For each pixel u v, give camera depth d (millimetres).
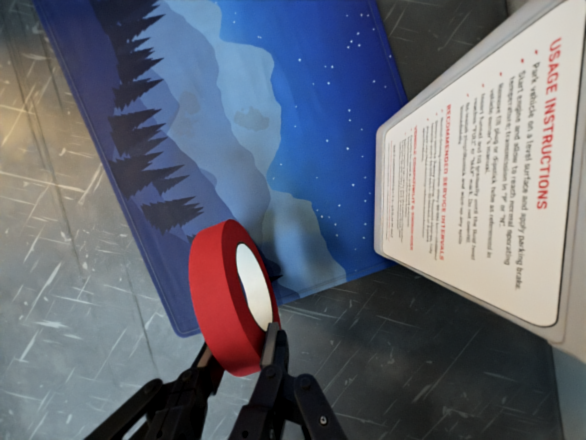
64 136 247
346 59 226
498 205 95
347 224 240
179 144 240
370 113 229
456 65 118
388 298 248
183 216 247
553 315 76
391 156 194
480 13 220
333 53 226
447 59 225
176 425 89
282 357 126
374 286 248
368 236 240
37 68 242
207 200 244
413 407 258
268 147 236
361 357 255
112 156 244
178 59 232
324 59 227
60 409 277
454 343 249
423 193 148
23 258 262
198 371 119
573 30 70
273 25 226
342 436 81
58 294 264
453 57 224
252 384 264
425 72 227
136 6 230
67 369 272
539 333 81
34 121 247
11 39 240
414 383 255
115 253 256
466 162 112
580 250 68
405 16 223
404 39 225
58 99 244
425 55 225
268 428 89
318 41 225
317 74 228
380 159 214
